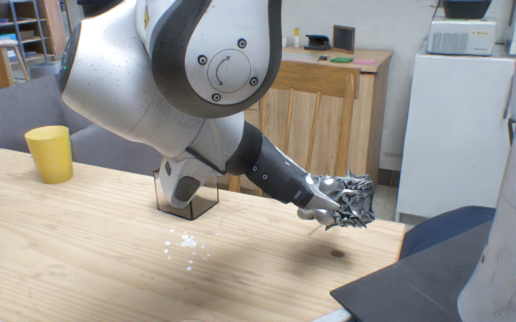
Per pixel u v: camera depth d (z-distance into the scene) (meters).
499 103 1.695
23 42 5.795
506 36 1.834
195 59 0.302
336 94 1.152
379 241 0.670
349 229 0.703
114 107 0.388
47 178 0.871
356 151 1.993
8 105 1.653
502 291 0.402
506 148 1.747
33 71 4.050
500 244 0.405
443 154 1.856
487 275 0.424
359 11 2.180
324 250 0.652
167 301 0.558
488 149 1.776
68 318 0.534
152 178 0.895
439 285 0.504
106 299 0.564
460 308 0.462
